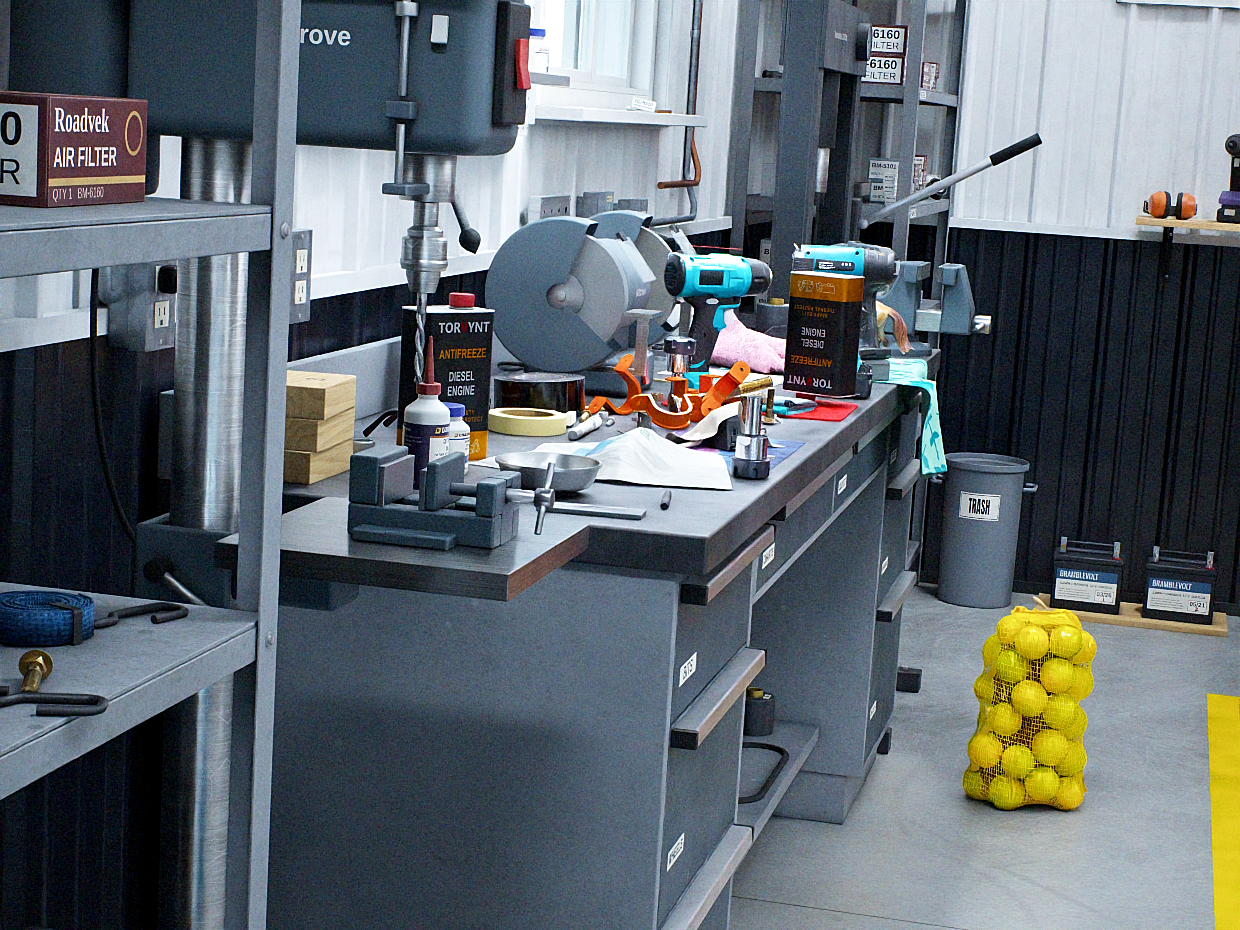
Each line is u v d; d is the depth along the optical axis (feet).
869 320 13.218
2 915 7.791
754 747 13.797
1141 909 13.228
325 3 6.650
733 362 13.433
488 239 12.504
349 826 8.553
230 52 6.744
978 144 21.820
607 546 8.109
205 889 7.306
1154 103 21.362
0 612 5.338
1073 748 15.045
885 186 18.728
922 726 17.012
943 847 14.153
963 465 21.224
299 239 9.255
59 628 5.353
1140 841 14.523
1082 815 15.008
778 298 15.677
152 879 8.978
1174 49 21.256
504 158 12.457
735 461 9.362
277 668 8.537
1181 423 21.710
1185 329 21.521
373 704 8.460
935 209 20.624
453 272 11.745
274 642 5.839
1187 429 21.704
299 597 7.056
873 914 12.866
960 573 21.405
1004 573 21.418
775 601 14.373
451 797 8.434
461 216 7.281
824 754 14.432
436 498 6.879
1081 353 21.851
